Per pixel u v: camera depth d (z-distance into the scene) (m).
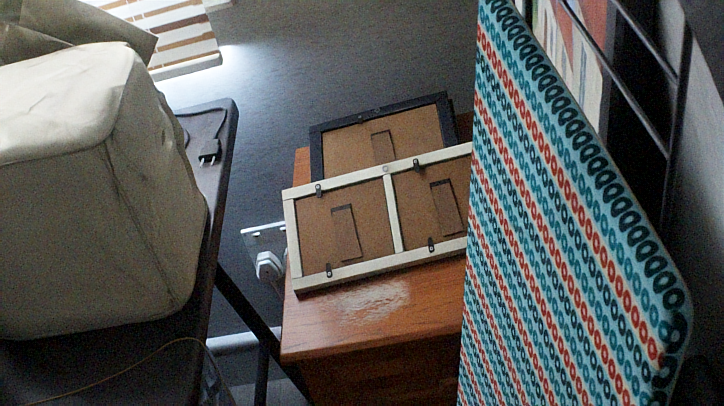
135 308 1.273
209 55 1.587
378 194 1.464
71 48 1.275
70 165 1.133
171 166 1.272
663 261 0.558
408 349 1.376
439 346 1.372
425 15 1.606
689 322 0.543
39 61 1.264
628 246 0.580
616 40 0.696
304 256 1.448
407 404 1.455
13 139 1.139
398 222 1.435
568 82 1.019
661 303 0.546
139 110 1.211
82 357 1.283
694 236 0.687
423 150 1.523
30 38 1.316
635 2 0.670
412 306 1.365
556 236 0.703
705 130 0.583
